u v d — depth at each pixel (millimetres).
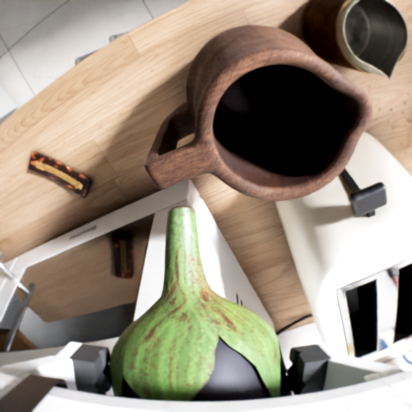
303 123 279
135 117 357
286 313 581
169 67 323
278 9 282
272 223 450
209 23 293
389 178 266
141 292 261
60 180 400
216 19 291
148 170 212
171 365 80
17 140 365
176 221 117
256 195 217
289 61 160
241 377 82
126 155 386
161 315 98
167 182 216
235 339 88
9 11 880
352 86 164
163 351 84
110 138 372
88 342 239
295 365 96
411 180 258
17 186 408
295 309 574
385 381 53
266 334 97
